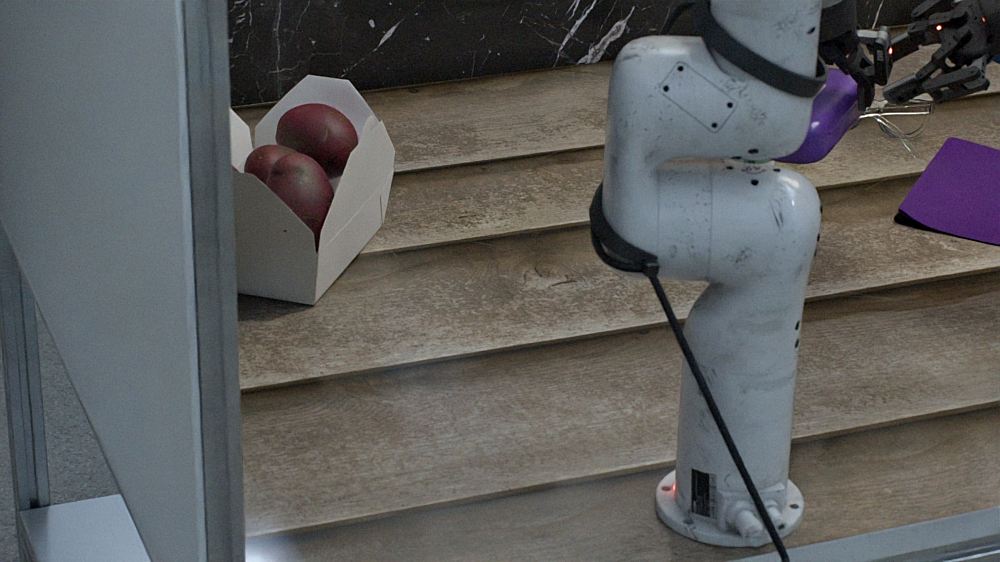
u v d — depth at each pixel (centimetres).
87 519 285.9
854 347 228.1
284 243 230.2
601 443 210.7
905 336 230.3
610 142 183.6
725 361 190.0
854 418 215.6
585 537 196.7
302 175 229.5
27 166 228.6
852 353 226.9
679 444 197.5
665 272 187.3
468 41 287.8
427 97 283.9
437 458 207.8
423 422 213.5
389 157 245.5
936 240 250.2
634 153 181.6
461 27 286.7
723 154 182.8
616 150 182.6
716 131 180.6
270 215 228.4
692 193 185.3
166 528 186.1
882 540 199.0
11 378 279.4
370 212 244.4
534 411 215.7
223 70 159.3
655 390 219.7
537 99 284.0
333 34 280.9
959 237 250.8
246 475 204.7
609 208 185.9
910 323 232.8
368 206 243.0
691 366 187.6
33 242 232.1
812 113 230.5
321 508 200.1
